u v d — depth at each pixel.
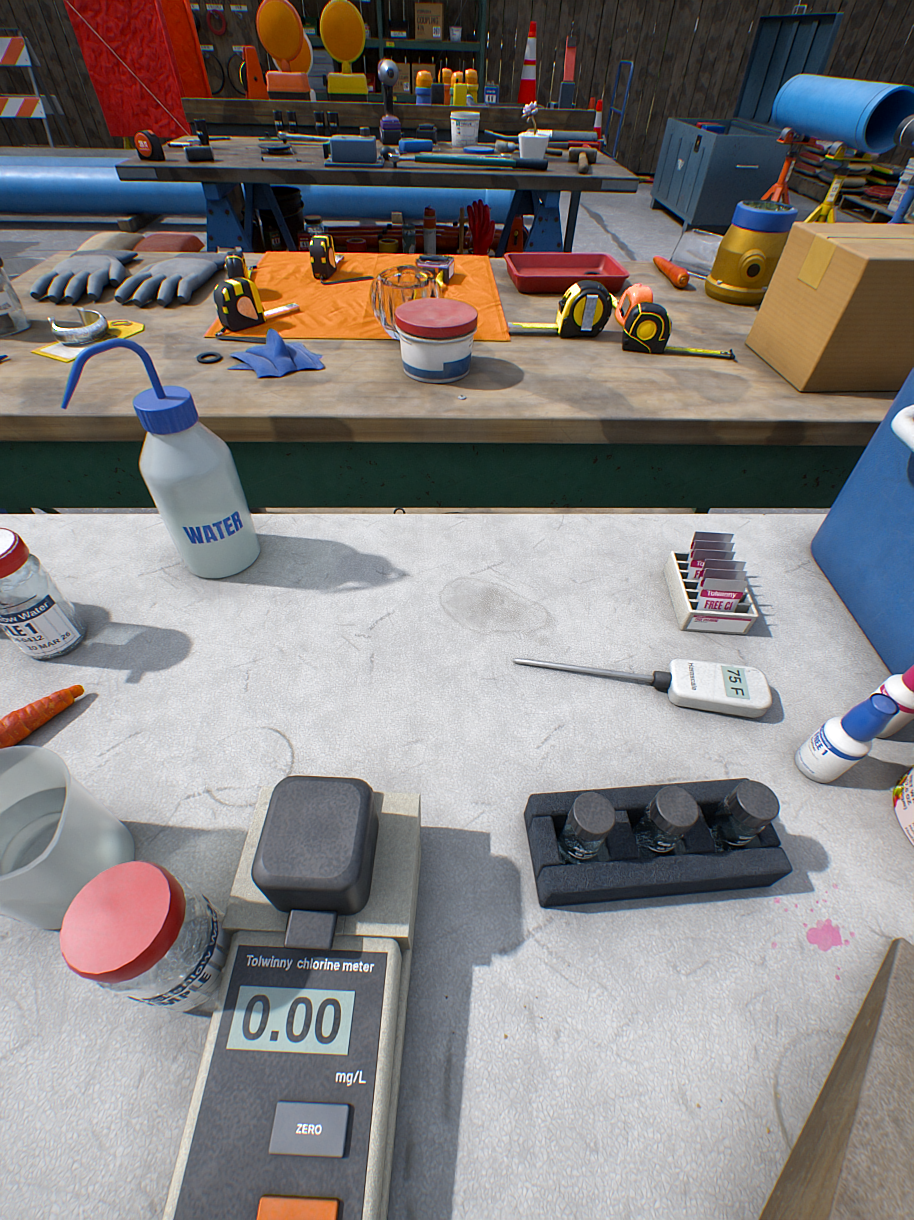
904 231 0.656
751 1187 0.247
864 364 0.658
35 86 5.169
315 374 0.678
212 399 0.626
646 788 0.345
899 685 0.382
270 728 0.403
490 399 0.644
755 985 0.300
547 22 5.431
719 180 4.214
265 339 0.749
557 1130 0.258
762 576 0.532
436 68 5.653
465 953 0.308
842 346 0.639
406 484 0.727
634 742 0.403
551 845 0.319
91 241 2.831
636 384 0.682
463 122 2.146
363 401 0.632
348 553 0.539
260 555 0.533
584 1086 0.269
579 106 5.912
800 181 5.960
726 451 0.705
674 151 4.709
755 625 0.487
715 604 0.465
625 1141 0.256
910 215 4.823
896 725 0.394
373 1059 0.243
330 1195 0.216
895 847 0.354
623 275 0.897
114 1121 0.256
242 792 0.369
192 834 0.349
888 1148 0.227
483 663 0.449
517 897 0.328
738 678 0.420
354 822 0.260
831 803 0.374
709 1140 0.257
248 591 0.499
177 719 0.406
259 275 0.937
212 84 5.361
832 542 0.519
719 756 0.397
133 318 0.791
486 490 0.738
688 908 0.326
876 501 0.463
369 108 2.295
